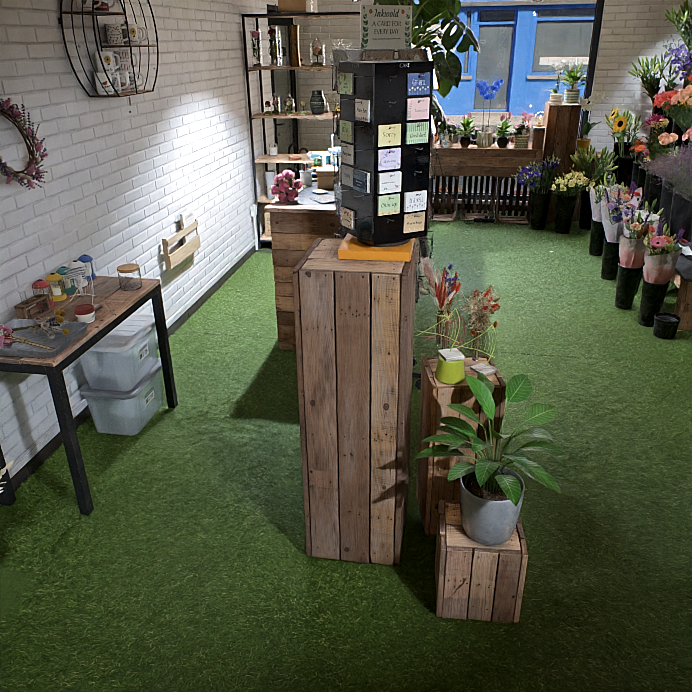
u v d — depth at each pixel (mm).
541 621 2136
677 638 2083
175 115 4149
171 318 4251
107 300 2881
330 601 2236
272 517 2629
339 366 2041
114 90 3108
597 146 6762
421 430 2509
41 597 2258
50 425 3048
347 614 2173
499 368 3787
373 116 1802
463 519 2052
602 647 2050
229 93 5058
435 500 2427
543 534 2516
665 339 4097
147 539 2529
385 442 2132
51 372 2360
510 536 2050
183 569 2368
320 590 2272
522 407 3376
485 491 2020
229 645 2082
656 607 2195
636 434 3131
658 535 2507
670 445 3047
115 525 2607
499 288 4988
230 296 4915
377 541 2321
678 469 2887
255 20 5504
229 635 2106
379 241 1969
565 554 2427
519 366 3807
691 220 4455
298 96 7075
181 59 4184
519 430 3179
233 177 5275
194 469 2924
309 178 4135
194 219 4434
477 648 2059
